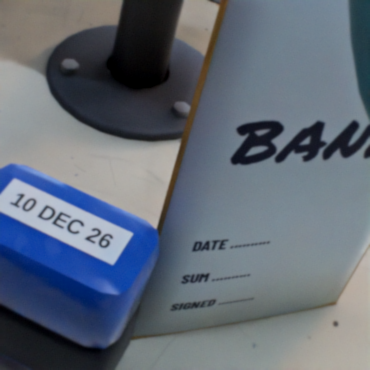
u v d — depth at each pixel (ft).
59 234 0.716
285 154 0.728
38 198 0.742
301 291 0.940
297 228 0.827
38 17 1.338
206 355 0.916
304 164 0.749
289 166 0.743
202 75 0.645
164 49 1.180
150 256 0.732
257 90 0.656
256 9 0.596
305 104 0.685
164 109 1.193
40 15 1.344
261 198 0.766
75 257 0.702
